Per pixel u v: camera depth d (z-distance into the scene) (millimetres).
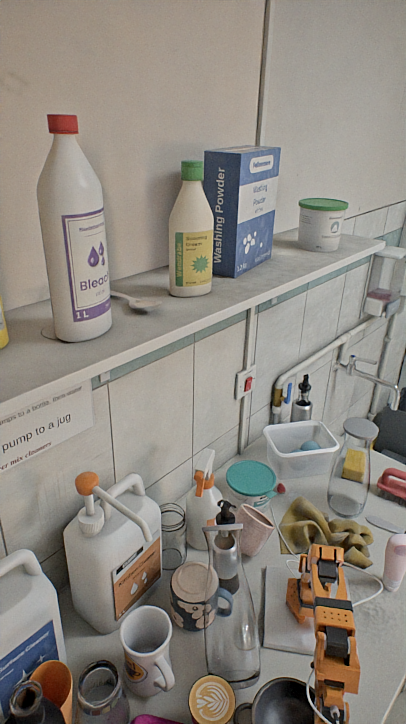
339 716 673
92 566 872
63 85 702
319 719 695
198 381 1178
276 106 1077
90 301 635
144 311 756
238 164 819
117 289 841
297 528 1170
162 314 747
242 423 1393
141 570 963
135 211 873
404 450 2250
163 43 806
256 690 878
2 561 765
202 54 875
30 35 649
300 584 941
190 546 1149
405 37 1414
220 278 908
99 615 930
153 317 735
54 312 637
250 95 1003
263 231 966
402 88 1505
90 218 595
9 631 744
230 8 890
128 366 975
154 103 830
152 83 814
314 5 1065
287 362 1506
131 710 846
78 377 588
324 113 1228
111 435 1006
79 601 960
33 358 610
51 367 590
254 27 950
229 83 947
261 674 901
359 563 1098
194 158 940
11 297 746
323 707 676
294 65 1079
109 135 784
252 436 1490
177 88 857
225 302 799
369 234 1658
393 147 1595
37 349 632
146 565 973
